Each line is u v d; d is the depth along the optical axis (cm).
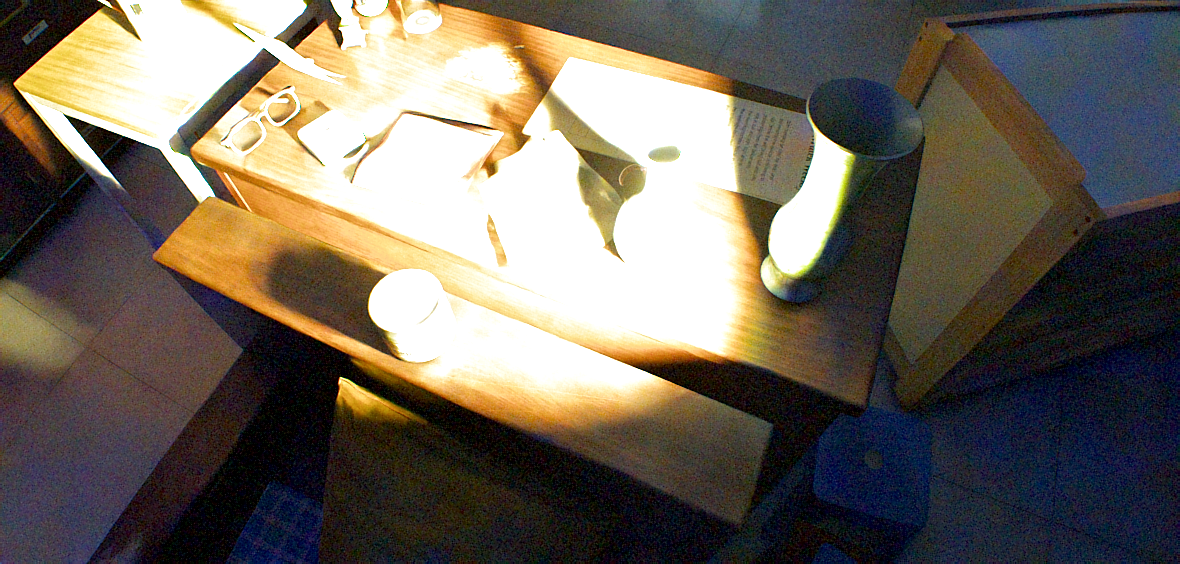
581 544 67.8
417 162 81.3
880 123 54.6
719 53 218.0
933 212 123.9
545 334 71.3
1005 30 111.5
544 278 73.0
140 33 100.7
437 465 71.1
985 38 110.1
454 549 69.2
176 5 101.1
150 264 177.0
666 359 76.3
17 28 153.7
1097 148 94.7
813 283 68.2
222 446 93.4
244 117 86.6
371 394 76.7
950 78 110.5
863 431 117.3
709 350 67.6
